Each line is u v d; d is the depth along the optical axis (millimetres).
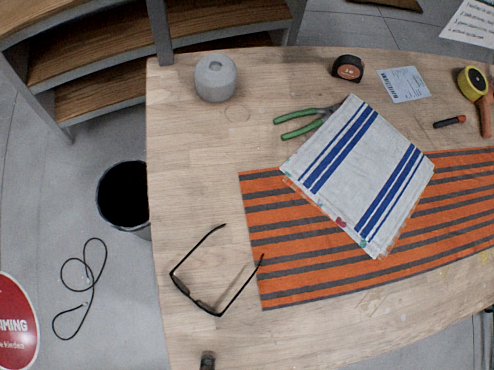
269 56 768
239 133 694
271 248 623
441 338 1399
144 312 1357
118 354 1276
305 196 659
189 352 548
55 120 1341
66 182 1511
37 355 1205
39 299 1307
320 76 761
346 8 2068
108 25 1145
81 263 1395
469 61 863
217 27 1169
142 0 1201
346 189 668
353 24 2015
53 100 1359
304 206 654
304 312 590
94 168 1548
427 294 614
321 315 590
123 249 1439
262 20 1200
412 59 821
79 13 853
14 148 1539
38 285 1329
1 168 1494
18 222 1414
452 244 653
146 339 1317
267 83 741
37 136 1574
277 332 574
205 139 684
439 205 681
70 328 1285
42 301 1306
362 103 743
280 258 618
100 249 1427
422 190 685
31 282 1328
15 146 1543
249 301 590
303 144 695
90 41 1114
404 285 618
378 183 678
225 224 622
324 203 654
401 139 721
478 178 716
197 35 1182
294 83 747
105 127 1622
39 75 1051
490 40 334
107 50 1102
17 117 1601
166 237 614
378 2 2082
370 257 631
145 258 1436
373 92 763
